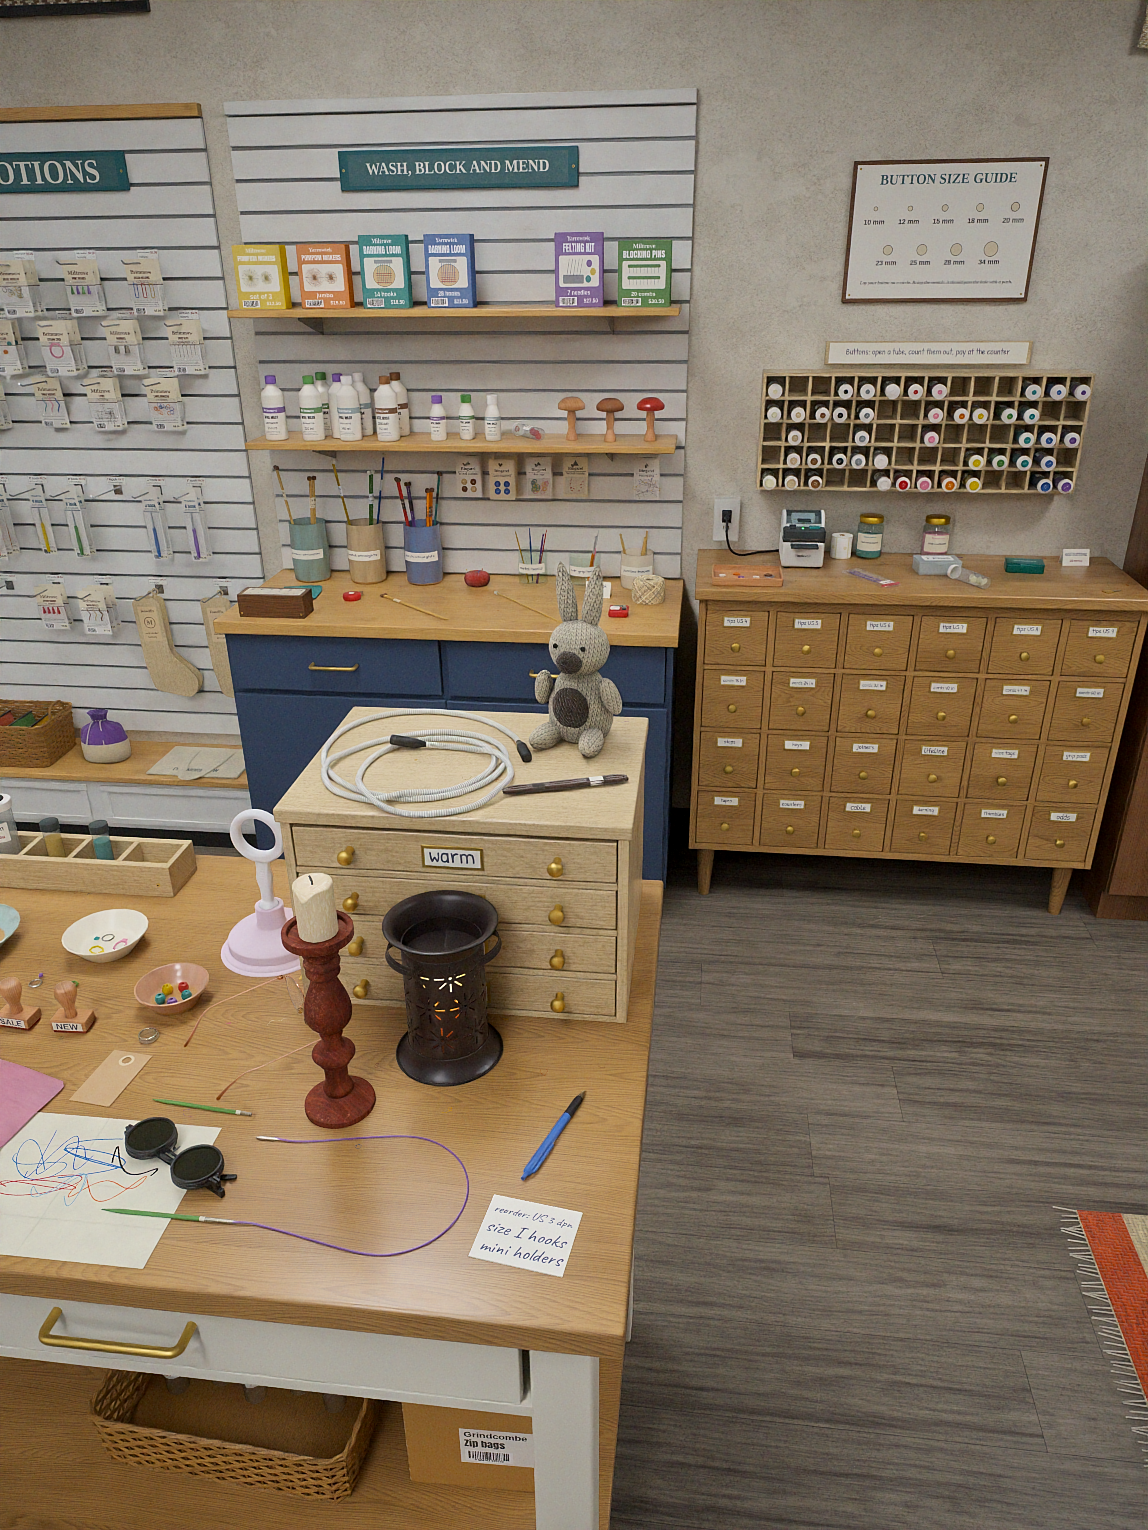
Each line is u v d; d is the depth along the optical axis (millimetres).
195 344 2997
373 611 2930
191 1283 985
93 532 3335
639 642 2750
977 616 2733
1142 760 2842
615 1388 1607
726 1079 2520
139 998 1318
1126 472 2914
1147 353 2785
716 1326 1946
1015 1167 2271
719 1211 2177
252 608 2882
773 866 3378
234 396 3114
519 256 2851
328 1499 1459
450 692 2894
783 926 3081
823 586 2780
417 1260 1005
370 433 3030
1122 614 2686
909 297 2785
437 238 2721
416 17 2664
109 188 2892
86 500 3306
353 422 2922
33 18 2768
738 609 2801
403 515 3191
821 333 2859
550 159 2734
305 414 2924
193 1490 1482
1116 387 2827
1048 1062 2560
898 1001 2771
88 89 2823
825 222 2747
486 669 2852
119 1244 1023
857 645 2805
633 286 2702
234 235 2933
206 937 1480
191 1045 1280
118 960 1434
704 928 3076
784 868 3366
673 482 3054
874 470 2980
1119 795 2969
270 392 2915
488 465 3097
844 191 2712
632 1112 1173
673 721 3173
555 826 1194
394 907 1214
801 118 2656
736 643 2842
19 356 3104
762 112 2661
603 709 1356
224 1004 1348
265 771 3071
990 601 2696
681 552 3156
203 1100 1197
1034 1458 1729
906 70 2588
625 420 3010
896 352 2841
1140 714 2852
